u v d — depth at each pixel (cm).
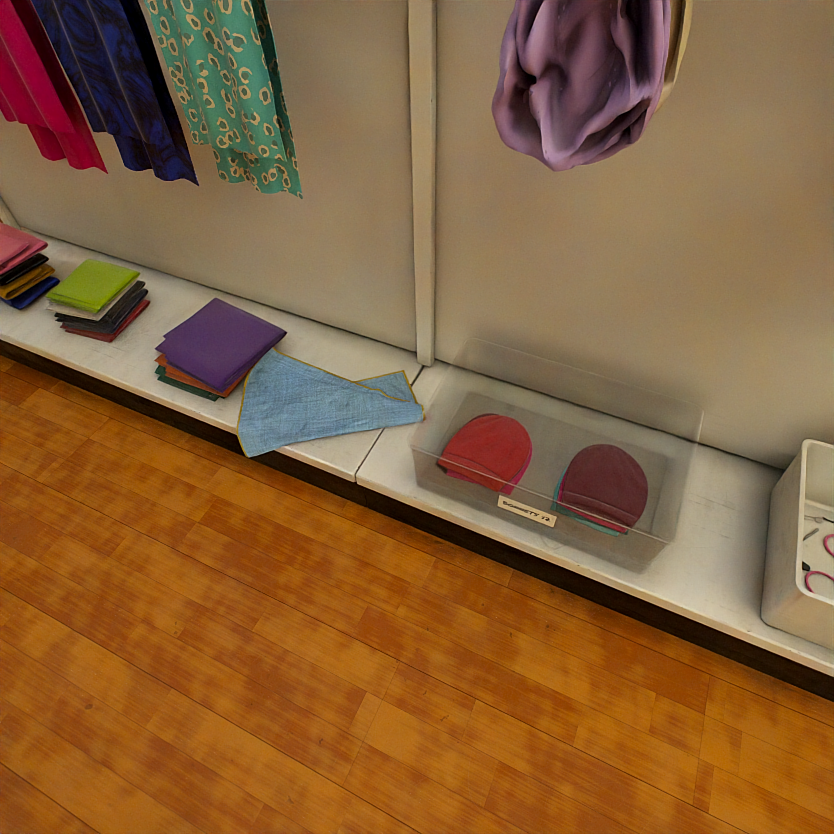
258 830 79.2
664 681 90.5
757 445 95.5
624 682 90.5
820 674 84.1
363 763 84.1
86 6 71.6
